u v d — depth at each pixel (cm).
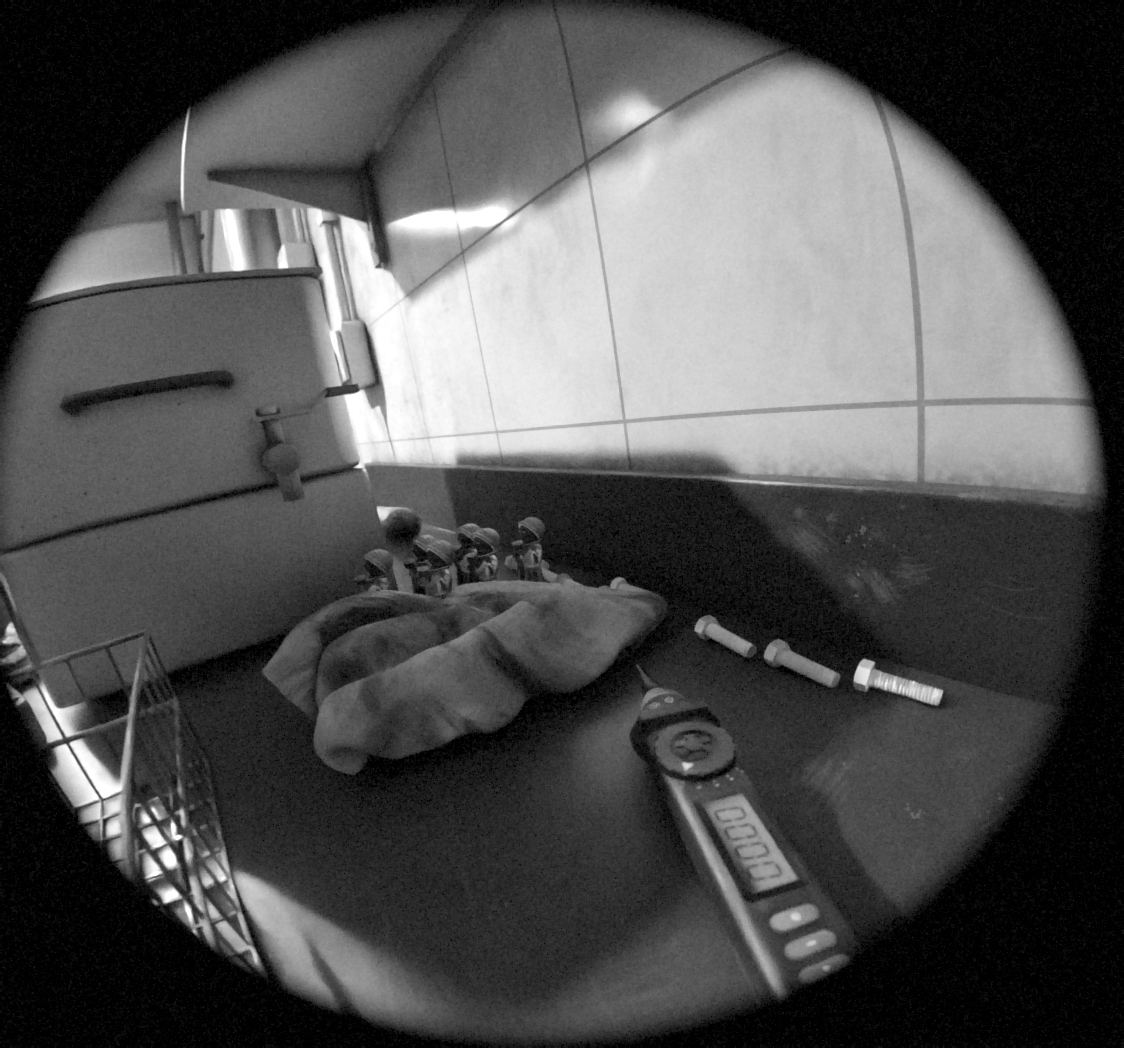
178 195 328.3
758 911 11.1
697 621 32.2
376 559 34.3
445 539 64.6
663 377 33.2
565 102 32.0
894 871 13.1
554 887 15.2
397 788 21.0
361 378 78.8
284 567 36.4
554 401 43.7
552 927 13.8
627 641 27.5
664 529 34.8
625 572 39.7
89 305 26.8
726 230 26.2
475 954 13.1
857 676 22.1
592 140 31.4
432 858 17.0
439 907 14.9
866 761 18.0
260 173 54.2
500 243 43.3
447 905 15.0
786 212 23.2
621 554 39.5
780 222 23.6
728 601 31.9
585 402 40.4
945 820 14.3
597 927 13.6
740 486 28.7
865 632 24.7
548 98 33.1
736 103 22.9
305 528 37.0
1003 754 16.1
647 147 28.3
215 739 26.1
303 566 37.2
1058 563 16.6
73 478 27.8
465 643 23.0
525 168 37.6
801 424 26.3
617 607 28.9
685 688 25.3
